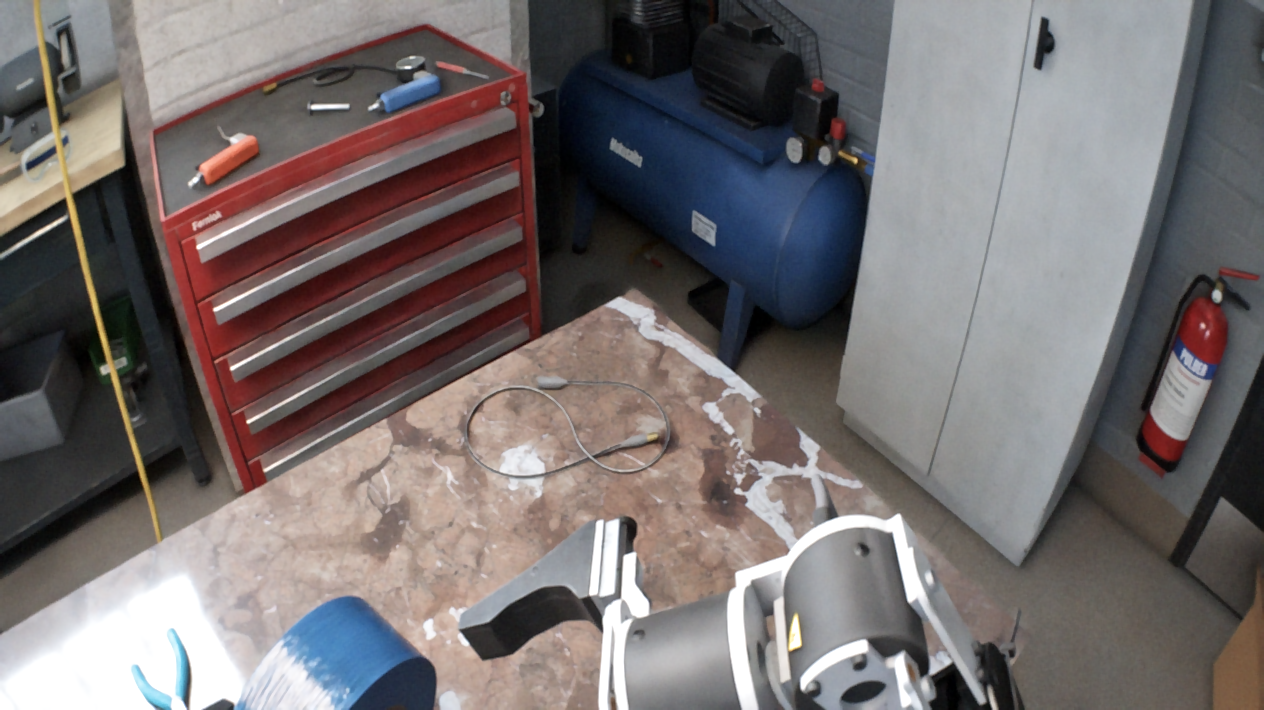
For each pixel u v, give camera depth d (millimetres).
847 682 243
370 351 1209
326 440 1198
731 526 837
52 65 1415
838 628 243
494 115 1200
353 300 1148
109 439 1681
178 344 2200
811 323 2145
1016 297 1439
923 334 1691
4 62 1435
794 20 2247
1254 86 1117
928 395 1733
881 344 1815
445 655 704
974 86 1364
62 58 1467
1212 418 1440
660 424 959
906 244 1653
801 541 282
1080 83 1158
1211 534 1499
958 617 267
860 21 2042
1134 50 1037
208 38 1187
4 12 1373
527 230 1373
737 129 2026
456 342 1363
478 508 849
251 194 969
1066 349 1364
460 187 1219
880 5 1963
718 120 2071
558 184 2600
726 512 852
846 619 244
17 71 1334
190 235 920
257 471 1153
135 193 1893
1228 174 1246
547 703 671
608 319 1123
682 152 2162
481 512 845
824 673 240
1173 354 1399
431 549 802
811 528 834
